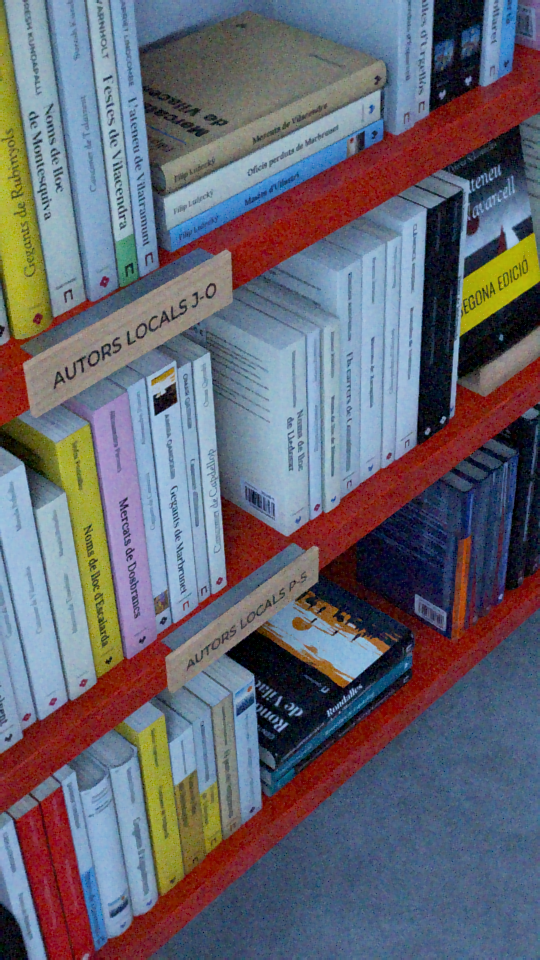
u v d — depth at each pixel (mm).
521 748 1805
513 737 1818
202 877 1324
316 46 1034
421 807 1741
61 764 1063
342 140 1019
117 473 992
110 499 999
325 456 1183
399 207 1137
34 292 858
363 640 1454
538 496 1534
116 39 818
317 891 1656
